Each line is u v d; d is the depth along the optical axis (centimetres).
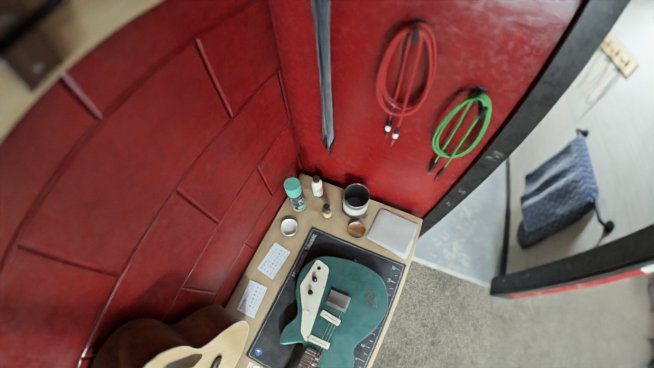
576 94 105.3
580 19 17.4
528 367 107.7
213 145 46.0
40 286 16.8
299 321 67.4
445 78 40.8
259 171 68.7
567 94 116.1
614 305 110.7
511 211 167.1
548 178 111.1
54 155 17.3
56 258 19.2
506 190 186.1
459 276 153.3
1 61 7.6
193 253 50.5
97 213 25.1
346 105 60.6
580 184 81.4
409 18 34.2
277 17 44.8
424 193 78.3
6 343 10.5
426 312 142.9
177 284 47.2
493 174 197.1
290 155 86.0
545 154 136.5
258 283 78.6
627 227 52.9
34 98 12.4
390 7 33.9
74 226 21.7
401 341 134.3
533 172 132.5
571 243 87.6
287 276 79.3
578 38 19.6
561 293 131.4
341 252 83.0
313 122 73.2
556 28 21.6
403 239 83.6
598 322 108.5
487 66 34.0
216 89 40.6
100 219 25.7
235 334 55.4
